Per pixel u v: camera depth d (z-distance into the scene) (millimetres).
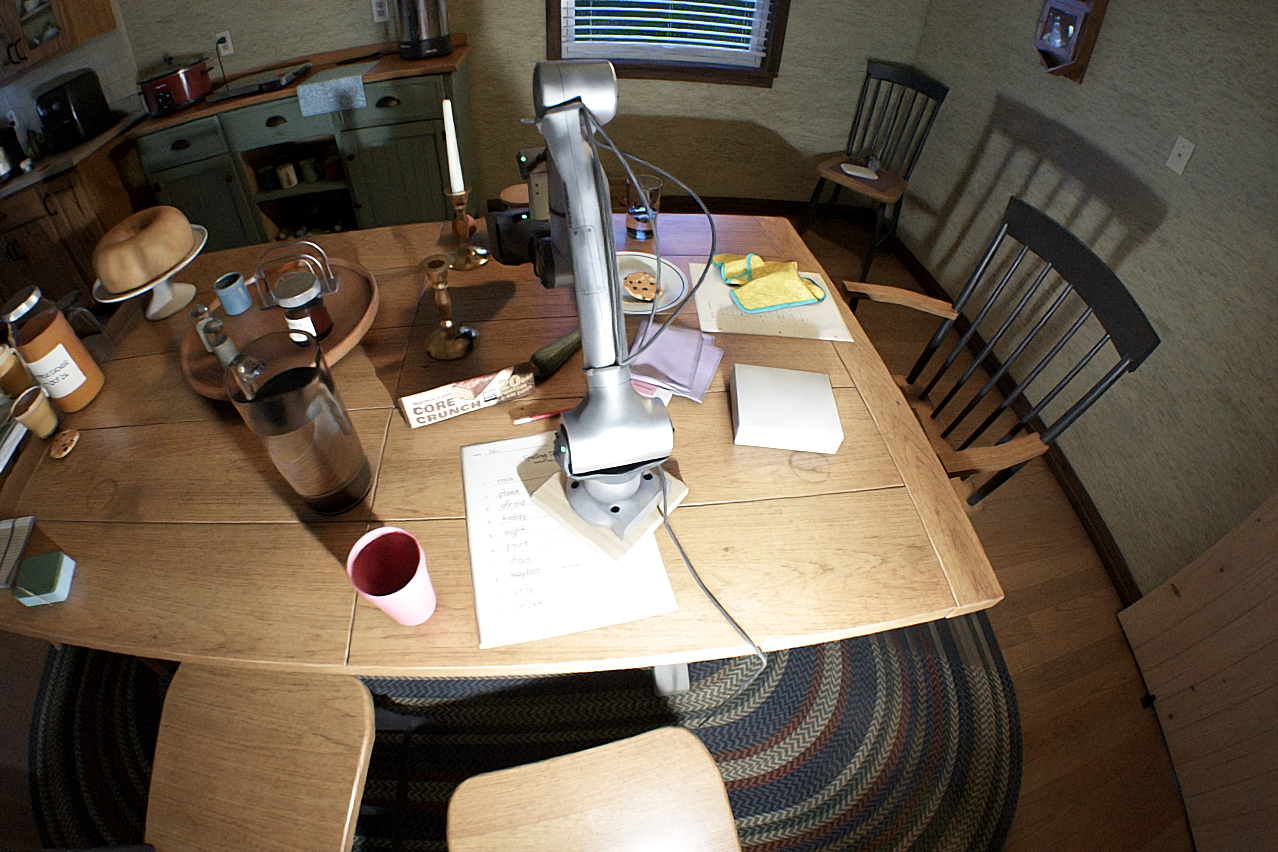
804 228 2709
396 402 748
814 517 636
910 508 644
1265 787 542
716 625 546
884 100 2276
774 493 660
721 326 877
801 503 650
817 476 678
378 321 873
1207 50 681
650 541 613
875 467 689
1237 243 787
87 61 1568
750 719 1140
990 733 1064
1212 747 758
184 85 1617
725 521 632
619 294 507
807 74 2190
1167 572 1099
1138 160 1071
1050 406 1644
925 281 2355
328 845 589
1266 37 482
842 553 603
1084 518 1466
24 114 1614
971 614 1290
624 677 1211
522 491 655
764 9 2002
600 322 503
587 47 2134
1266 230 682
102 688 1045
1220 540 868
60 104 1409
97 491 619
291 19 1762
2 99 1491
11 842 678
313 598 548
